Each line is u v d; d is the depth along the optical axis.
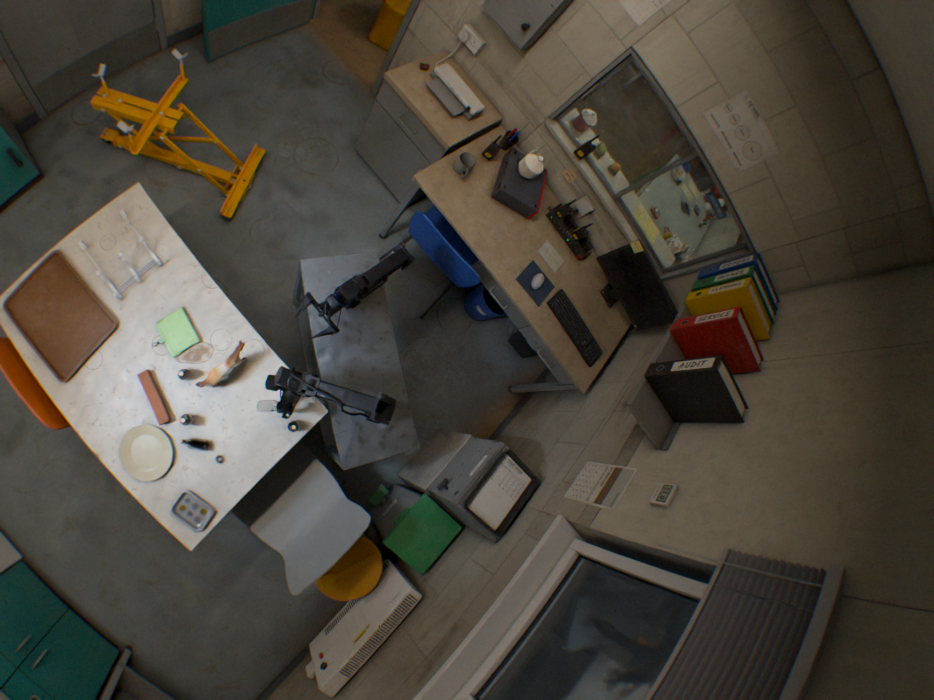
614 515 1.360
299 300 1.966
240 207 1.973
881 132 0.873
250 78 2.023
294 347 2.067
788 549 0.804
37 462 1.309
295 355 2.066
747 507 0.996
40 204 1.382
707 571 0.990
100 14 1.156
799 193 1.254
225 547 1.754
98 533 1.429
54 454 1.366
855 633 0.527
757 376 1.362
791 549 0.798
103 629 1.334
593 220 2.104
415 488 2.139
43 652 0.846
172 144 1.458
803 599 0.654
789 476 0.961
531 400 2.626
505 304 2.016
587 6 1.271
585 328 2.095
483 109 1.827
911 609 0.462
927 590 0.458
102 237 1.067
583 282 2.156
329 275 1.541
